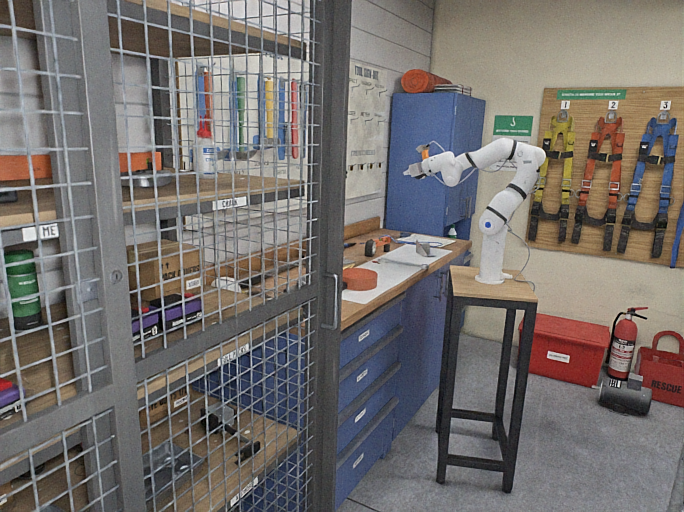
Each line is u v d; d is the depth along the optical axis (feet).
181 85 5.588
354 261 7.892
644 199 10.281
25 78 4.238
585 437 8.633
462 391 10.039
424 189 10.358
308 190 4.579
